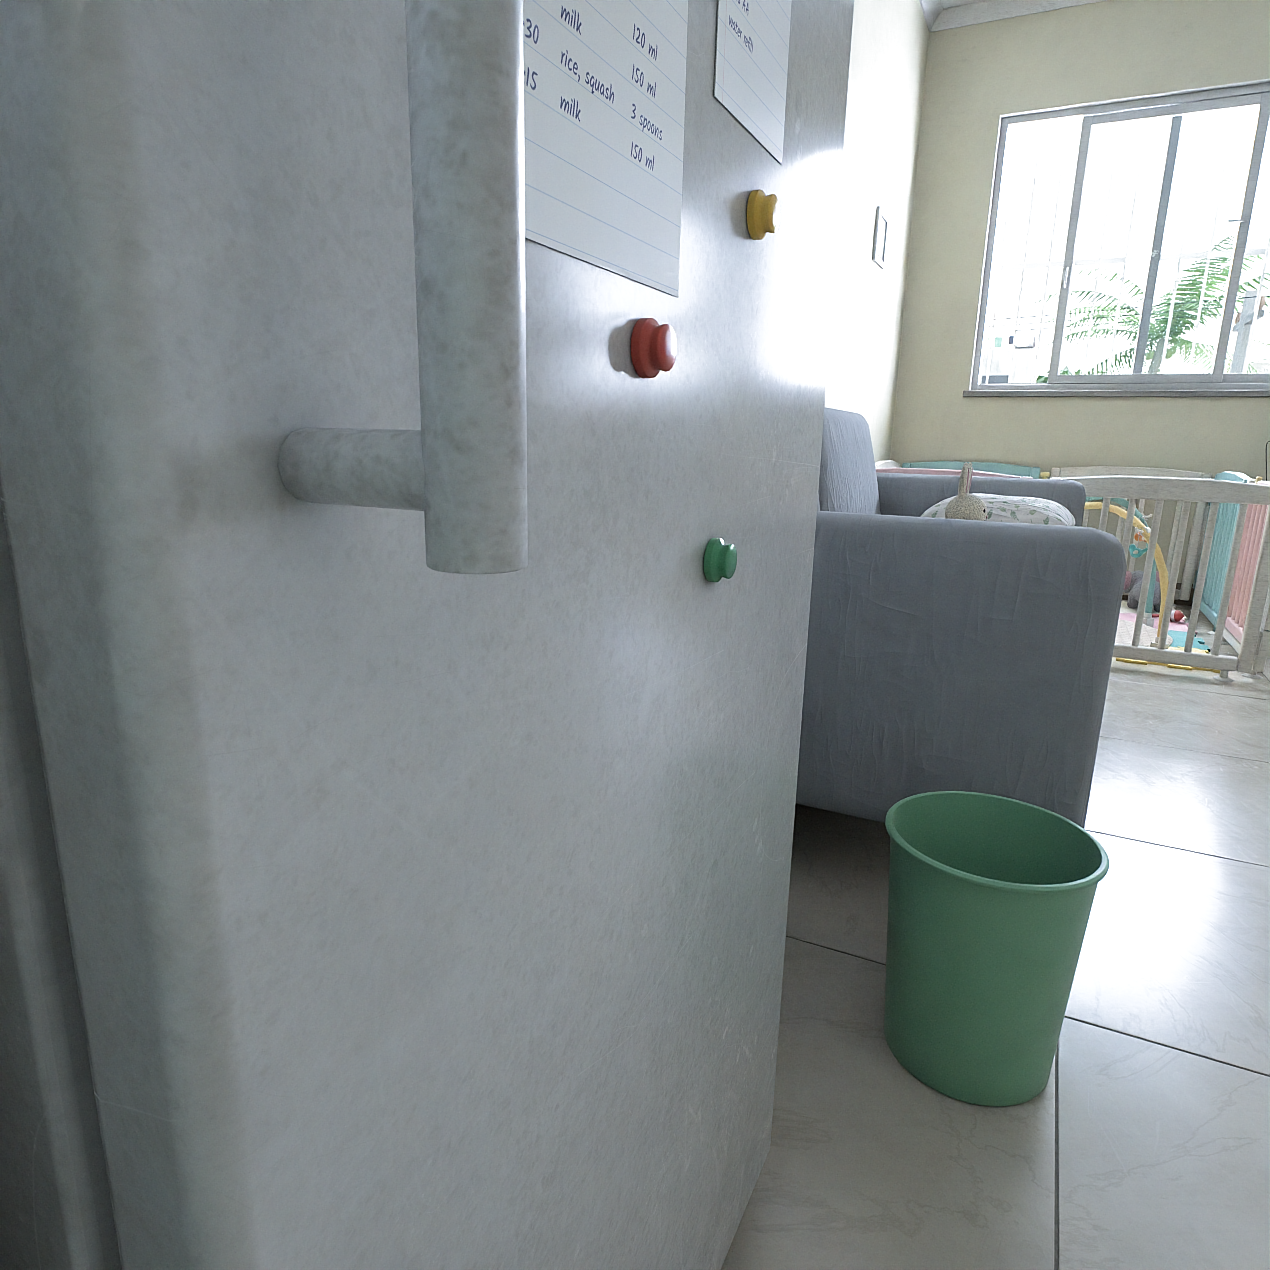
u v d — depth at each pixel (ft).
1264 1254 2.426
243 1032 0.658
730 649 1.618
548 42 0.849
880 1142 2.782
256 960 0.661
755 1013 2.167
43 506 0.560
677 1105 1.675
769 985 2.271
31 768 0.688
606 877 1.234
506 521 0.556
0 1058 0.769
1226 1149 2.786
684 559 1.352
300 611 0.657
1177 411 11.973
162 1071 0.641
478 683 0.883
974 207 12.600
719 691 1.590
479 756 0.902
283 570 0.637
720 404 1.409
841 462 7.101
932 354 13.271
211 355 0.561
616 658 1.173
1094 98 11.676
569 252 0.932
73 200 0.492
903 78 11.234
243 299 0.578
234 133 0.556
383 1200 0.847
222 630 0.595
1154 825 5.159
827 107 1.746
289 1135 0.717
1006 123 12.271
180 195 0.529
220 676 0.599
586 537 1.053
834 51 1.741
